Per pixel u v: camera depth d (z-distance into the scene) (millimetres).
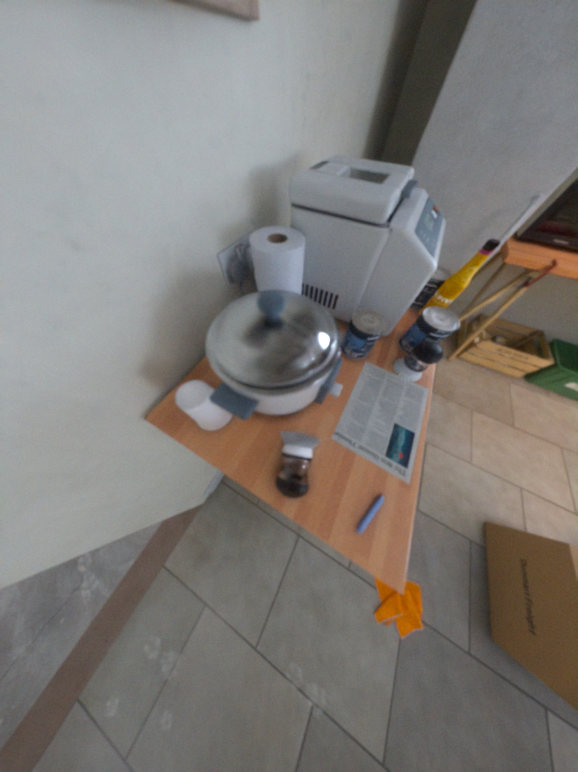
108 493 426
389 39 677
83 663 761
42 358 239
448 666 781
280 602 863
